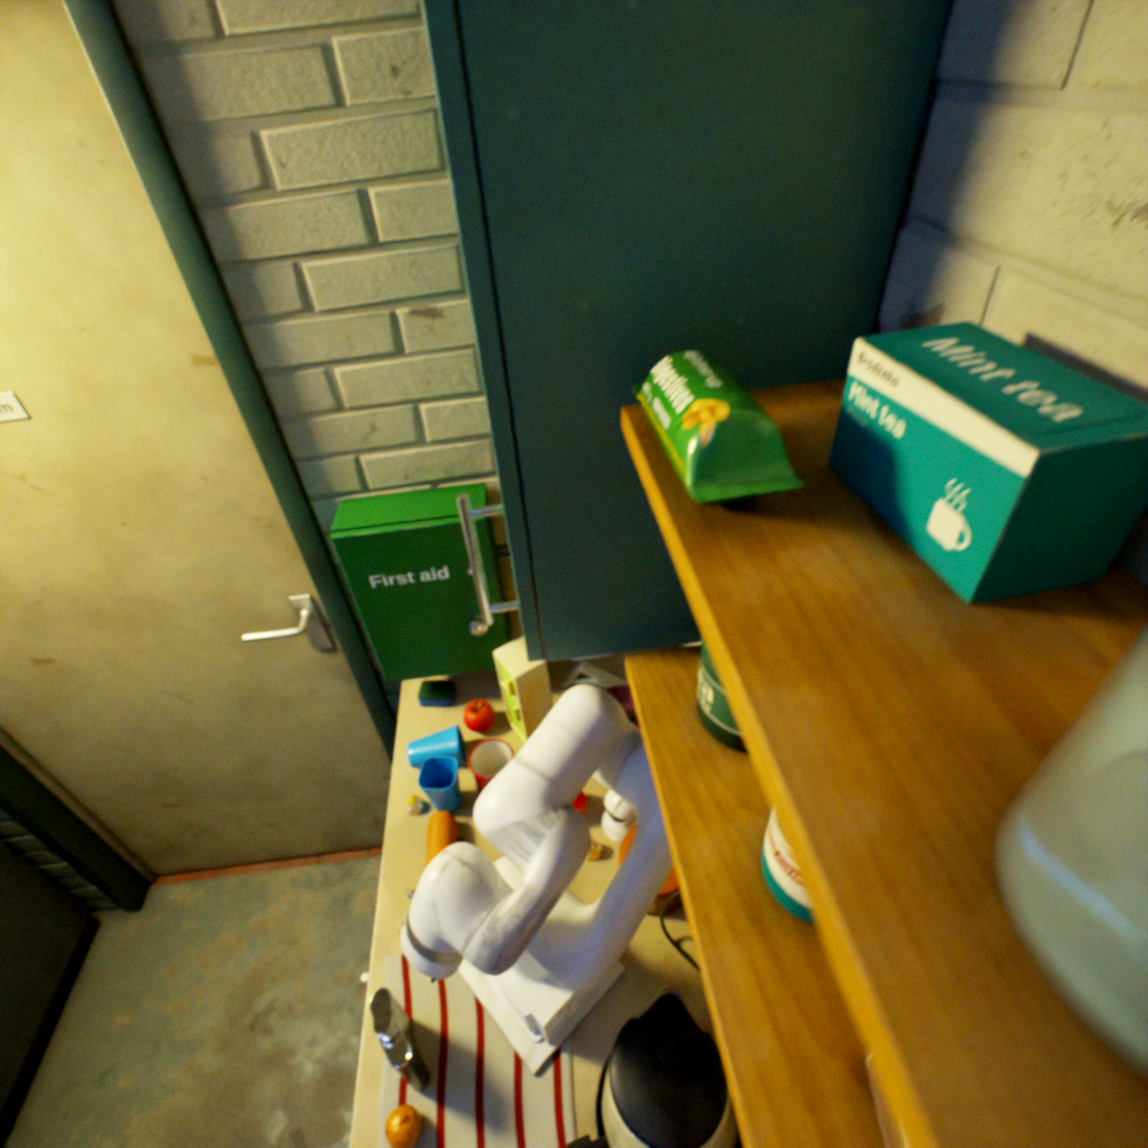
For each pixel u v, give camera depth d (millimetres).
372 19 708
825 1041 395
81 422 1054
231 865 1989
